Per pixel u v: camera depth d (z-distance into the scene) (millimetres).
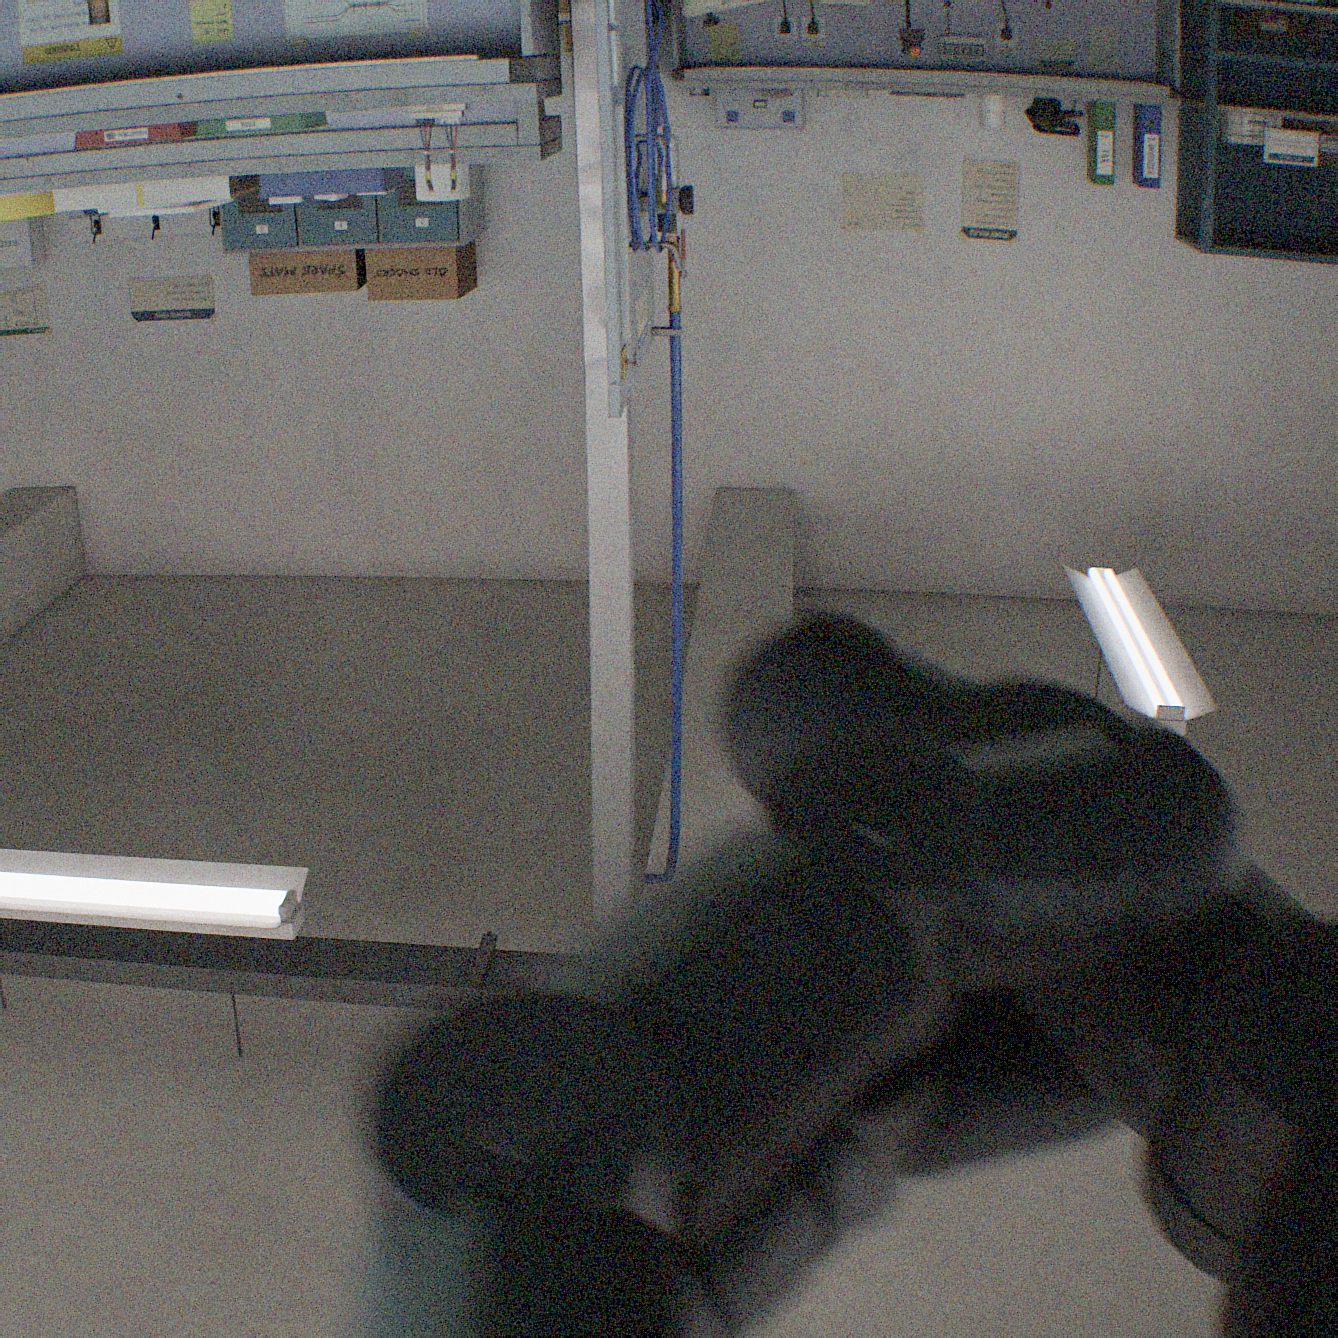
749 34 5434
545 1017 94
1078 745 111
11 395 6775
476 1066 91
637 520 6404
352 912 4277
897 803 106
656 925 100
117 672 5960
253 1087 3601
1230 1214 104
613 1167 86
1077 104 5296
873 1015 100
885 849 103
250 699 5639
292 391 6495
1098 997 112
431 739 5239
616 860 3227
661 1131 87
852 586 6310
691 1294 108
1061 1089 120
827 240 5751
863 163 5593
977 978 108
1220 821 106
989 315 5721
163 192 2945
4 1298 3008
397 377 6373
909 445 6013
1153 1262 2842
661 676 5602
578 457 6348
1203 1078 103
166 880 3645
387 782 4973
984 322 5738
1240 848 108
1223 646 5598
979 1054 120
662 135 2581
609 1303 80
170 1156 3392
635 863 4417
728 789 3878
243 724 5445
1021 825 105
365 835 4667
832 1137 115
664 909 101
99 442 6781
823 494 6179
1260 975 104
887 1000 100
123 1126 3494
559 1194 85
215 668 5928
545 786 4880
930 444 5991
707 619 4931
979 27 5220
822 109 5542
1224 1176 103
